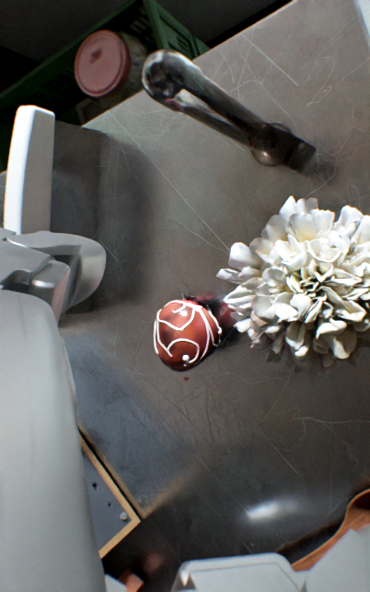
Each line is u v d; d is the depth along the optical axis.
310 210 0.307
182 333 0.332
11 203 0.330
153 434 0.405
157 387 0.399
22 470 0.058
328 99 0.318
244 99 0.344
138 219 0.394
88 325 0.428
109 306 0.415
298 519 0.351
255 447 0.362
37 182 0.339
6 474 0.057
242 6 1.136
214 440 0.378
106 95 0.772
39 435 0.063
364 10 1.081
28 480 0.058
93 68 0.776
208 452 0.382
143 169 0.388
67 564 0.055
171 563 0.407
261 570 0.086
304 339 0.292
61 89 0.970
